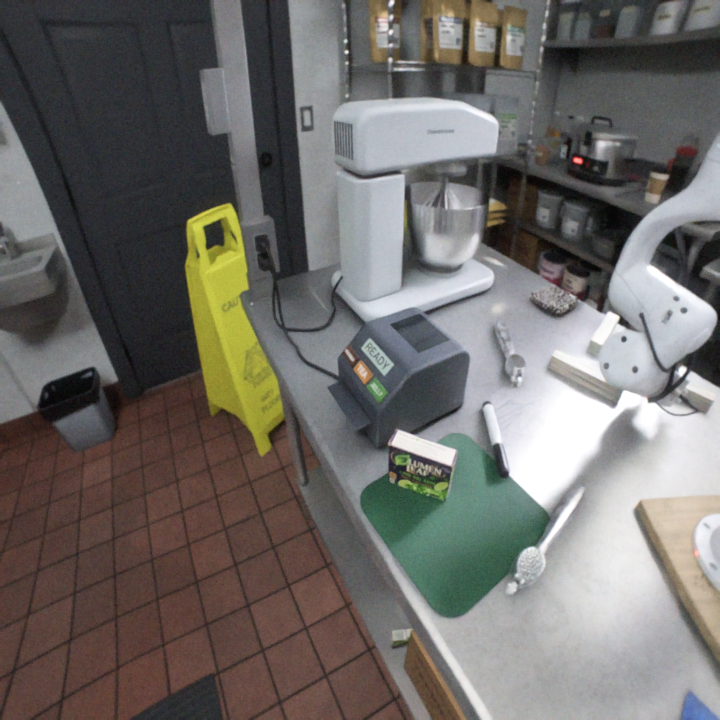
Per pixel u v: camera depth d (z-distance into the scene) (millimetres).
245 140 726
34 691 976
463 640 367
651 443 554
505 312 860
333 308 871
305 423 629
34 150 1261
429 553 444
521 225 2359
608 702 312
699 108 1754
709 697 313
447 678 353
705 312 383
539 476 524
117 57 1273
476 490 510
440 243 822
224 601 1206
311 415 630
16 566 1249
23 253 1394
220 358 1584
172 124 1495
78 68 1229
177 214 1698
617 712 307
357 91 1829
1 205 1291
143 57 1316
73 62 1215
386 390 532
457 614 386
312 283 978
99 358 1799
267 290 914
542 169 2060
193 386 2070
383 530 470
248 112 701
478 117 723
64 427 1578
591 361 719
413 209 811
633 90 2002
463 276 915
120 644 1071
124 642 1076
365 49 1733
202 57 1422
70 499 1483
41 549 1304
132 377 1937
